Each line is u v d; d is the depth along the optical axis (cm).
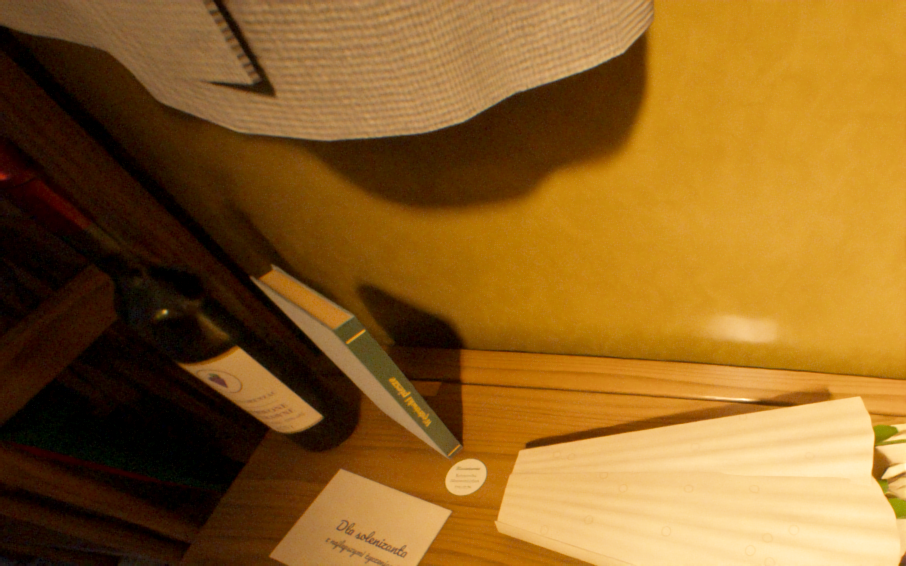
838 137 32.4
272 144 36.5
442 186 38.8
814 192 36.3
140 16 16.6
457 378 53.0
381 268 47.7
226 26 16.5
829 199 36.7
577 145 34.8
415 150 36.1
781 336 51.3
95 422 42.0
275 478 45.9
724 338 52.6
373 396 44.5
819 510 35.1
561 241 42.9
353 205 41.2
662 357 56.7
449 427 49.1
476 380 52.8
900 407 50.2
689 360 56.7
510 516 39.3
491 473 46.0
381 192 39.8
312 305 32.1
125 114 35.1
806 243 40.5
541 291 48.8
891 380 52.3
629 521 37.2
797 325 49.6
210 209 42.7
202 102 19.3
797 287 45.0
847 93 29.9
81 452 40.9
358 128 20.9
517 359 54.4
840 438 38.6
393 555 41.2
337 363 41.7
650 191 37.7
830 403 42.1
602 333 53.9
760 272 43.9
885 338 49.8
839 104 30.5
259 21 17.0
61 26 19.7
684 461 39.6
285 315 55.9
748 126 32.4
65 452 40.8
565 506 38.7
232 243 46.3
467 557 41.3
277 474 46.1
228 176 39.4
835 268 42.5
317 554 41.2
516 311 51.9
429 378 52.4
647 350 55.8
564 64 20.1
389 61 18.5
